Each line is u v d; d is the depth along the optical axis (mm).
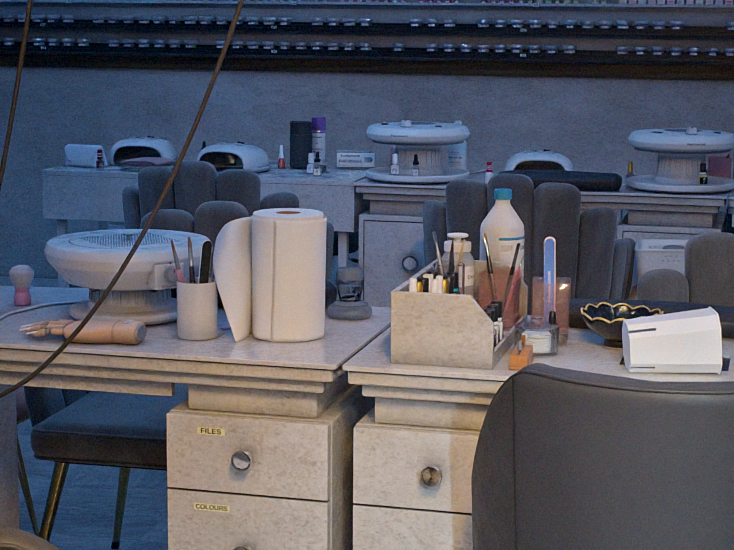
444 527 2664
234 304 2834
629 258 4810
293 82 6746
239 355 2719
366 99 6679
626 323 2611
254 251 2828
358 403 2872
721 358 2578
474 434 2639
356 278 3023
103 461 3369
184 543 2789
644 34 6246
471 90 6562
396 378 2635
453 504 2654
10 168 7136
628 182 5146
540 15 6436
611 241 4600
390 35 6602
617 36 6373
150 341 2824
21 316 3036
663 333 2581
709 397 2144
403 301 2646
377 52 6523
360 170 5649
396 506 2680
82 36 6943
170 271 2882
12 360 2810
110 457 3358
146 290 2963
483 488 2426
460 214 4590
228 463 2744
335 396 2834
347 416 2802
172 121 6909
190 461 2761
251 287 2872
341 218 5354
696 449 2165
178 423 2755
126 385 2804
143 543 4065
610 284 4649
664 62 6343
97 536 4115
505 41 6488
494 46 6423
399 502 2677
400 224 5265
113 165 5749
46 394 3510
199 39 6812
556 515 2278
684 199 5009
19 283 3125
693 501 2190
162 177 4837
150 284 2901
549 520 2290
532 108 6511
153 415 3433
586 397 2190
